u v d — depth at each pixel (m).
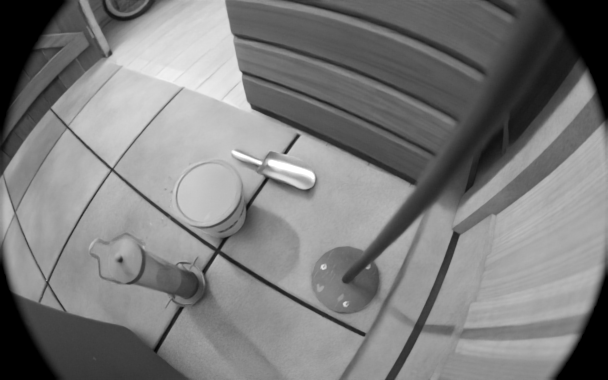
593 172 0.202
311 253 0.616
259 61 0.575
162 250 0.615
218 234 0.591
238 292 0.579
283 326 0.549
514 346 0.236
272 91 0.651
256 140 0.741
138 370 0.350
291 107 0.669
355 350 0.524
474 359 0.299
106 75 0.926
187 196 0.533
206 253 0.614
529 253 0.310
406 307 0.578
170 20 1.083
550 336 0.179
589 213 0.192
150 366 0.401
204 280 0.576
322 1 0.368
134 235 0.629
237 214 0.562
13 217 0.644
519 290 0.299
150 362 0.418
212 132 0.756
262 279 0.598
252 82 0.657
